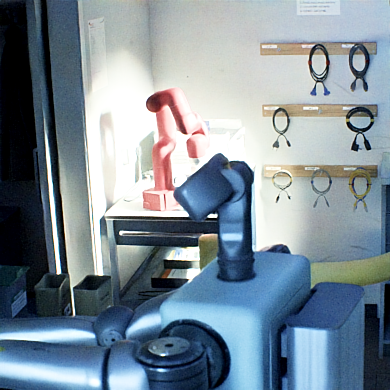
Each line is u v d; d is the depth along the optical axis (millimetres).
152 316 1900
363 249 4766
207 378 1454
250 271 1613
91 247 3862
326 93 4523
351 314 1548
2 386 1491
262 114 4657
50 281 2733
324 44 4493
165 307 1536
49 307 2626
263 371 1516
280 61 4584
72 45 3633
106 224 4026
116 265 3976
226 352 1505
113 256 3967
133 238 3946
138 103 4488
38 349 1476
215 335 1505
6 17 4791
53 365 1454
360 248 4768
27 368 1462
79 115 3710
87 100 3722
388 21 4417
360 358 1639
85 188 3793
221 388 1534
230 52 4623
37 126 3704
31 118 4800
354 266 2664
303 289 1683
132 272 4426
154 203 3924
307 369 1515
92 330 1940
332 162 4673
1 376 1475
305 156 4693
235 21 4573
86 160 3758
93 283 2709
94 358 1446
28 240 5151
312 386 1520
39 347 1481
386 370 4263
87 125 3728
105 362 1443
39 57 3629
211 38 4622
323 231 4784
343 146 4638
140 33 4500
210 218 3822
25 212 5106
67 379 1445
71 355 1459
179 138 4301
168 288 4214
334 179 4695
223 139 4255
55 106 3720
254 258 1629
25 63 4766
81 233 3853
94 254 3869
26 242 5157
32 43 3610
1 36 4847
